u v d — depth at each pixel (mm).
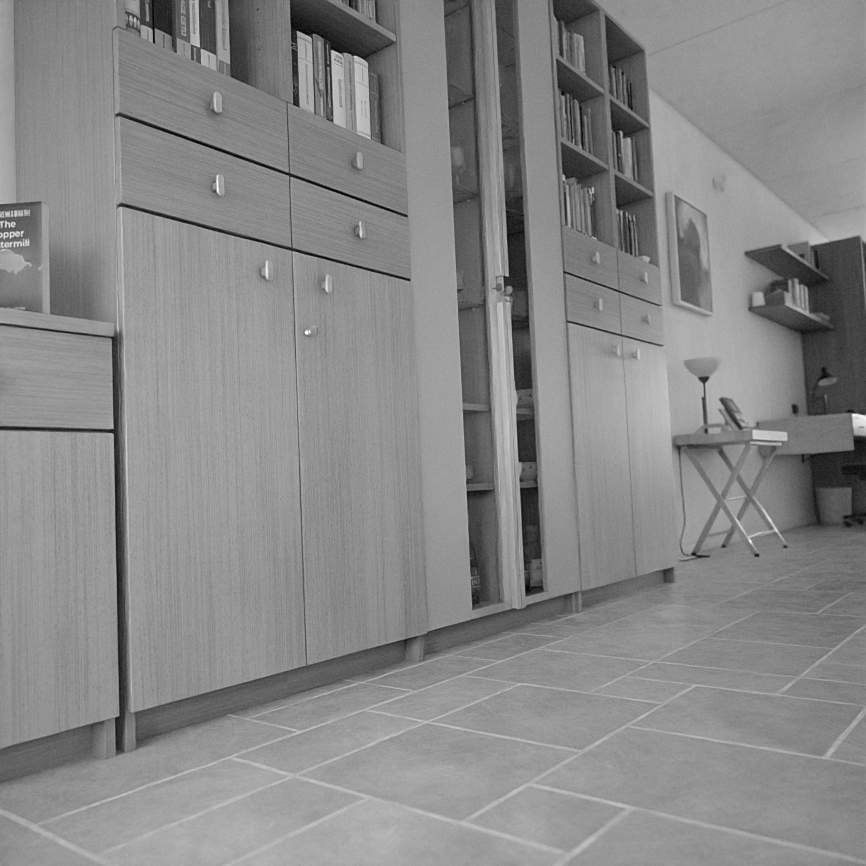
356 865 957
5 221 1375
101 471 1401
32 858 1015
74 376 1376
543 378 2602
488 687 1761
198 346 1575
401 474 2015
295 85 1907
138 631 1432
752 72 4443
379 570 1927
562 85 3021
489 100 2457
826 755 1254
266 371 1703
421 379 2117
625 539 2957
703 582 3298
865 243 6638
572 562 2660
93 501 1385
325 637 1777
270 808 1141
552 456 2610
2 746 1243
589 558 2735
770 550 4490
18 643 1272
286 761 1337
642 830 1016
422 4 2243
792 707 1513
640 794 1132
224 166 1657
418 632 2021
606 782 1182
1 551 1263
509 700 1649
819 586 3041
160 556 1477
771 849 950
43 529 1316
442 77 2291
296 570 1727
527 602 2436
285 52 1815
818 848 947
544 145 2721
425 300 2155
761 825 1015
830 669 1784
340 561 1829
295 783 1234
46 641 1306
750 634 2205
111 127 1492
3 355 1287
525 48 2669
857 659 1865
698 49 4176
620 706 1570
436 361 2172
